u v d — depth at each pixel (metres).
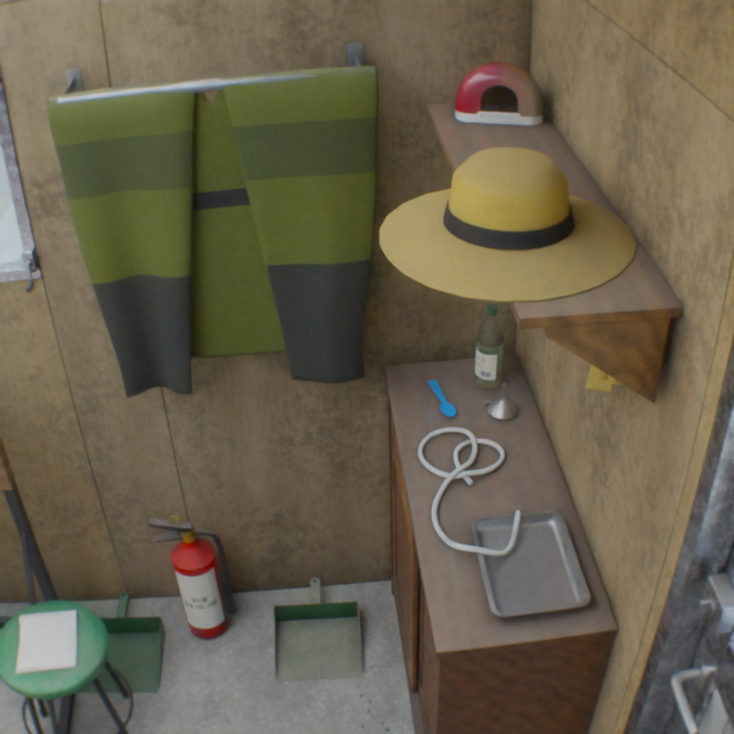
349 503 2.651
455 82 1.968
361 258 2.007
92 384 2.336
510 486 1.966
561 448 1.997
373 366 2.384
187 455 2.497
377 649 2.642
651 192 1.338
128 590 2.789
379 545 2.762
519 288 1.286
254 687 2.538
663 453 1.381
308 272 2.018
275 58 1.901
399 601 2.603
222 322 2.122
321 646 2.653
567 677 1.722
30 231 2.066
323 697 2.507
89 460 2.486
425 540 1.848
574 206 1.469
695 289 1.211
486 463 2.029
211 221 1.977
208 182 1.924
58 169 1.992
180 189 1.882
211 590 2.568
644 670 1.501
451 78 1.962
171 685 2.543
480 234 1.342
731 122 1.039
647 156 1.337
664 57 1.216
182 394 2.380
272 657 2.626
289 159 1.874
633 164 1.401
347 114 1.826
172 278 1.985
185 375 2.117
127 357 2.090
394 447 2.393
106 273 1.968
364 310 2.081
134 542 2.670
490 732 1.810
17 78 1.857
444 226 1.404
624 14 1.345
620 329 1.270
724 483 1.197
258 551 2.733
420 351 2.371
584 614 1.672
